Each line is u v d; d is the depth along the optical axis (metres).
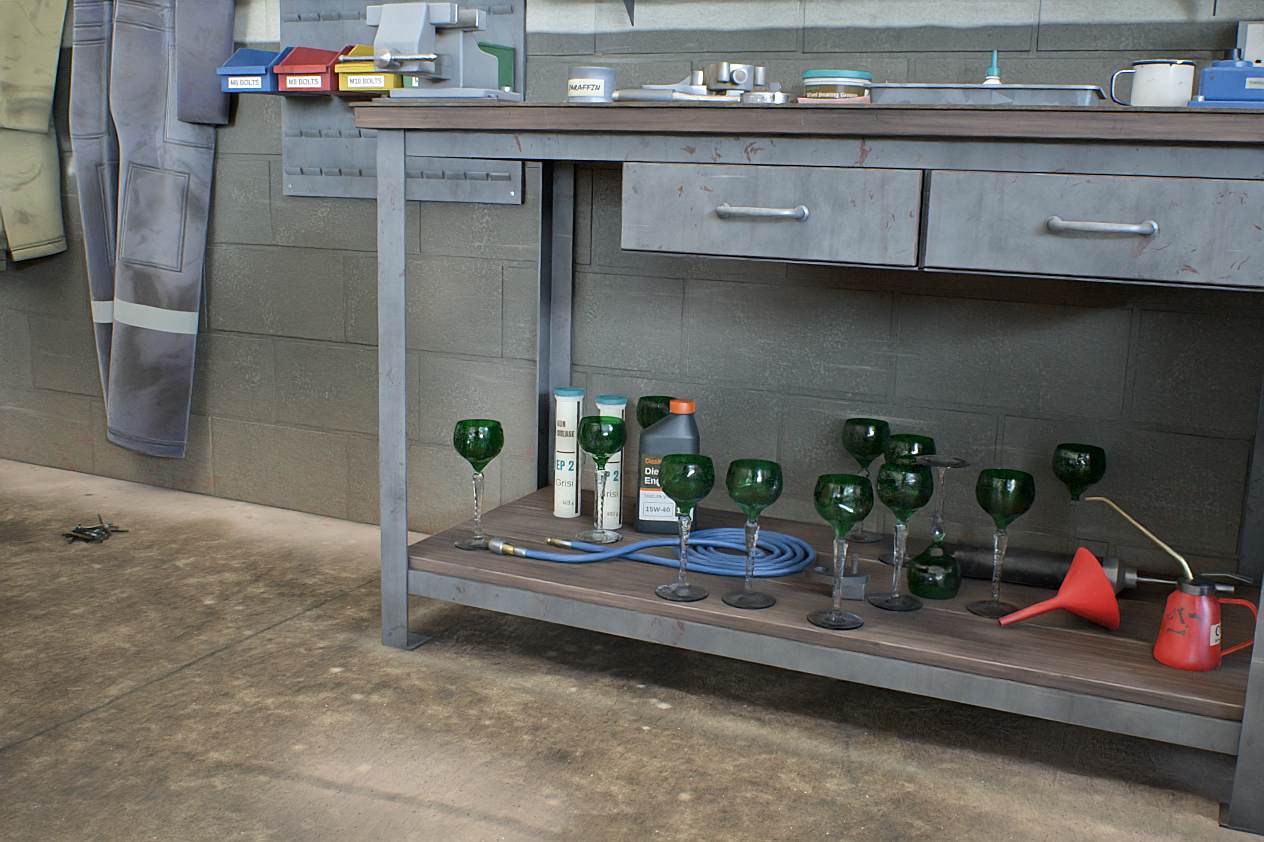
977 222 1.542
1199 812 1.574
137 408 2.842
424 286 2.591
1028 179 1.508
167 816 1.492
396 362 1.954
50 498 2.885
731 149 1.669
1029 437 2.119
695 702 1.873
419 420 2.655
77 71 2.691
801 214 1.625
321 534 2.672
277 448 2.835
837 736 1.770
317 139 2.628
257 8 2.658
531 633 2.134
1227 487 1.997
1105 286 2.026
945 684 1.665
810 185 1.624
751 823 1.522
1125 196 1.464
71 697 1.815
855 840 1.489
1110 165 1.472
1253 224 1.411
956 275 2.126
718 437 2.364
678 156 1.703
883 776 1.653
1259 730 1.499
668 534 2.188
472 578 1.977
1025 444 2.123
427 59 1.675
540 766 1.654
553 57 2.383
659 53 2.291
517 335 2.516
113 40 2.707
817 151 1.620
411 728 1.755
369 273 2.645
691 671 1.990
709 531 2.178
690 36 2.257
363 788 1.579
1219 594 1.943
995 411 2.139
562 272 2.435
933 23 2.073
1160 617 1.830
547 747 1.710
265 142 2.707
